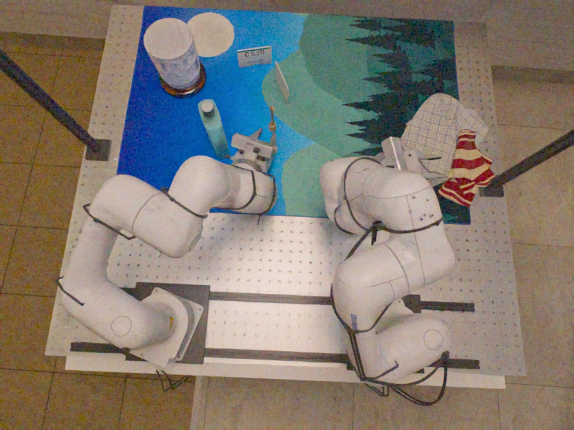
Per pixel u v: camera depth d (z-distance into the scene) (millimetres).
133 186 574
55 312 913
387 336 631
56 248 1693
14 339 1591
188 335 849
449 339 626
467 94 1088
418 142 1016
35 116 1859
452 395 1564
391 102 1075
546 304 1667
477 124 1045
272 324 914
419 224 484
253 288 936
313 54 1112
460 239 977
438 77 1099
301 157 1025
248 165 815
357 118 1060
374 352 556
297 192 1000
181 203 550
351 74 1097
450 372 893
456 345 909
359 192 564
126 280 935
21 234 1706
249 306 924
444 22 1145
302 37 1126
